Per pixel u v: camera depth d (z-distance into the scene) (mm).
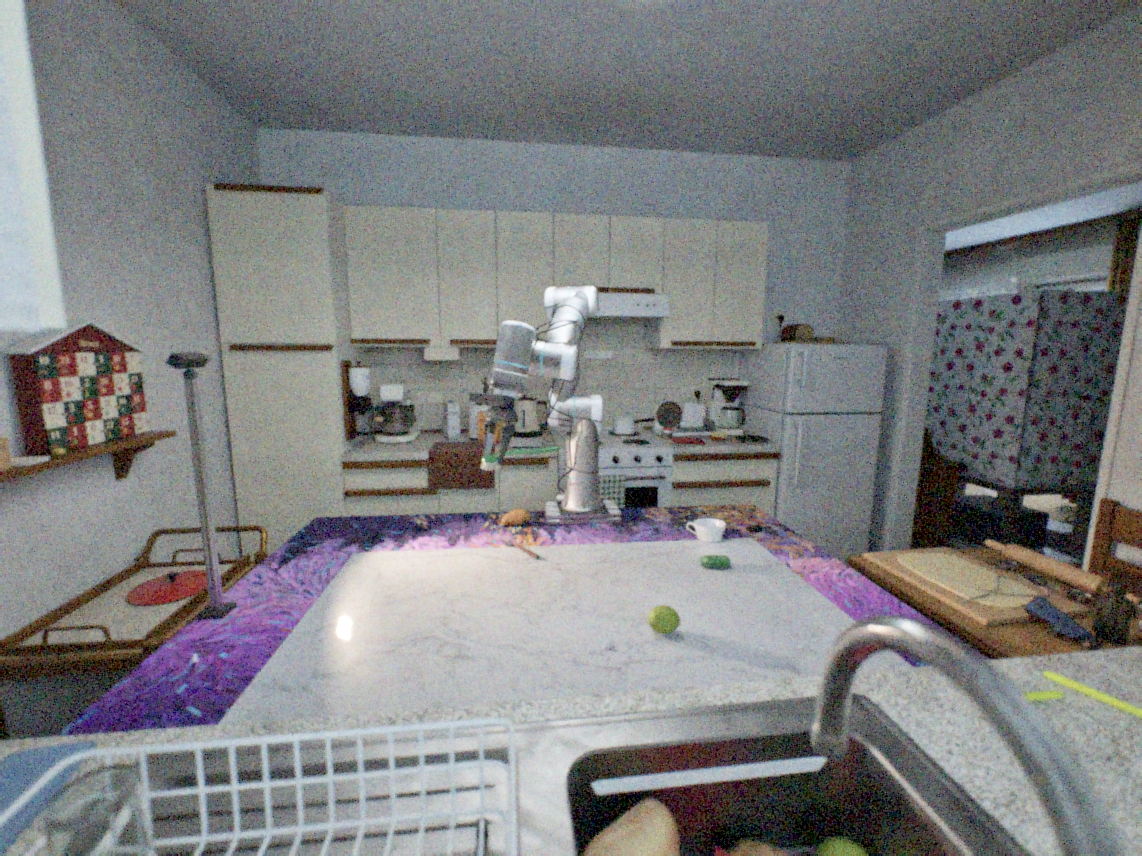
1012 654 1103
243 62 2032
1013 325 2635
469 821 529
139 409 1667
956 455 2994
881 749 623
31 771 570
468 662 1014
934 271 2574
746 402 3056
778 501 2706
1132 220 4056
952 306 2999
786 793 661
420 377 2940
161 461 1885
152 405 1841
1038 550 2957
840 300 3193
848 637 363
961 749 625
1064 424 2624
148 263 1828
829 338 2810
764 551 1584
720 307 2775
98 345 1512
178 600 1465
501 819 534
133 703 888
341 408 2392
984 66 2024
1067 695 723
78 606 1413
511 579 1383
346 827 500
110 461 1641
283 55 1984
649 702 709
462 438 2802
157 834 513
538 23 1786
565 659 1026
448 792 566
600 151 2880
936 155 2457
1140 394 1669
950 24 1766
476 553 1557
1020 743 239
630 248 2663
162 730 649
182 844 503
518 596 1287
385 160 2745
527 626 1148
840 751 391
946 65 2022
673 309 2744
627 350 3072
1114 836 213
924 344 2630
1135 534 1656
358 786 574
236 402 2299
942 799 552
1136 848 497
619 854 517
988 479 2796
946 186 2404
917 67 2040
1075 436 2647
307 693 918
